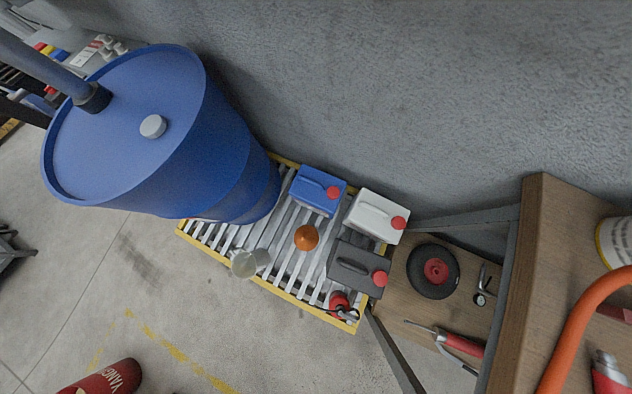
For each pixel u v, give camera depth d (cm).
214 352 89.6
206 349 90.1
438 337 67.6
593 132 18.4
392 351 50.1
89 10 40.3
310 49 28.1
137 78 33.8
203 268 103.0
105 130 30.1
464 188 44.5
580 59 13.9
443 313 74.7
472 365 67.6
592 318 19.8
